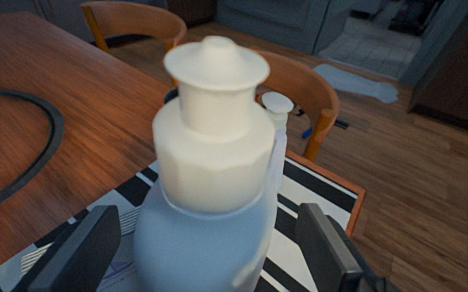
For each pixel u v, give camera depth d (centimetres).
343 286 7.5
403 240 116.2
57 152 39.5
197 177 5.0
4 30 71.4
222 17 336.9
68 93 52.0
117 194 34.6
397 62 295.5
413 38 378.3
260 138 5.5
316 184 39.8
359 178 143.3
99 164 38.5
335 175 42.0
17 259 27.5
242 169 5.1
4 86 51.3
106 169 37.9
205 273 6.3
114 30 95.9
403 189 140.6
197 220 6.0
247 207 6.3
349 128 181.5
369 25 416.1
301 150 156.8
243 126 5.3
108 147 41.4
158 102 53.2
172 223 6.4
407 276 103.9
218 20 345.1
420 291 100.2
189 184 5.3
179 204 6.0
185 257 6.3
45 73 56.8
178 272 6.3
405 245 114.4
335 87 231.2
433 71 197.6
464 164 163.3
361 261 8.2
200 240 6.3
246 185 5.5
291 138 165.3
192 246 6.3
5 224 30.3
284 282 28.2
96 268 8.4
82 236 7.9
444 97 185.7
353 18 444.0
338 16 295.8
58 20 195.1
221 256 6.4
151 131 45.7
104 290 21.1
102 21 92.6
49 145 41.3
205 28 322.4
